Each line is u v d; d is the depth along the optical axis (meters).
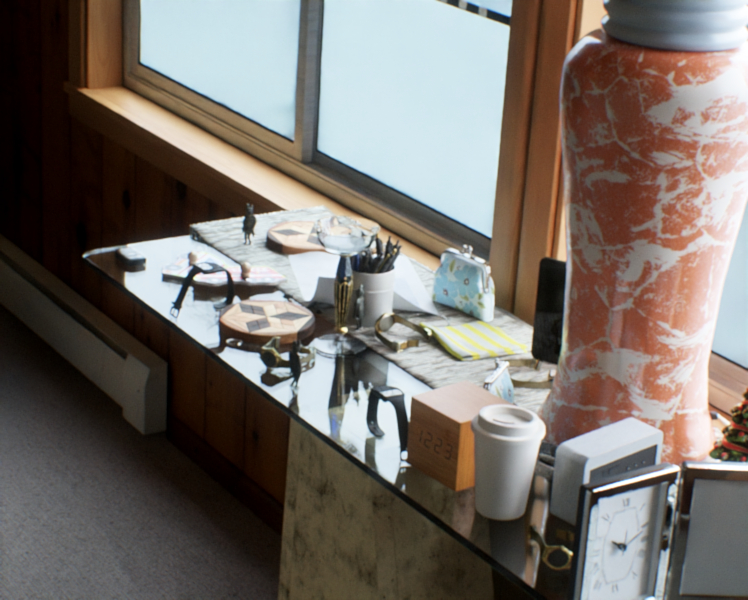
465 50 3.192
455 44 3.215
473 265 2.856
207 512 3.812
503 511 2.231
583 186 2.300
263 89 3.748
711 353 2.774
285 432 3.678
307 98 3.611
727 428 2.366
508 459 2.197
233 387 3.842
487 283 2.847
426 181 3.359
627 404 2.373
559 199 2.806
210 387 3.936
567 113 2.292
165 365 4.060
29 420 4.182
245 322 2.760
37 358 4.521
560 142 2.776
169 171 3.911
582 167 2.290
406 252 3.287
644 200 2.251
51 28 4.358
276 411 3.696
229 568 3.597
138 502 3.836
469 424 2.281
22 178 4.665
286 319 2.781
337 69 3.560
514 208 2.882
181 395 4.065
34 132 4.550
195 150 3.816
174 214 3.952
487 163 3.190
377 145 3.481
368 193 3.509
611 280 2.320
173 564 3.599
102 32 4.202
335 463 2.458
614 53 2.229
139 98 4.182
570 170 2.321
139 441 4.112
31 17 4.451
